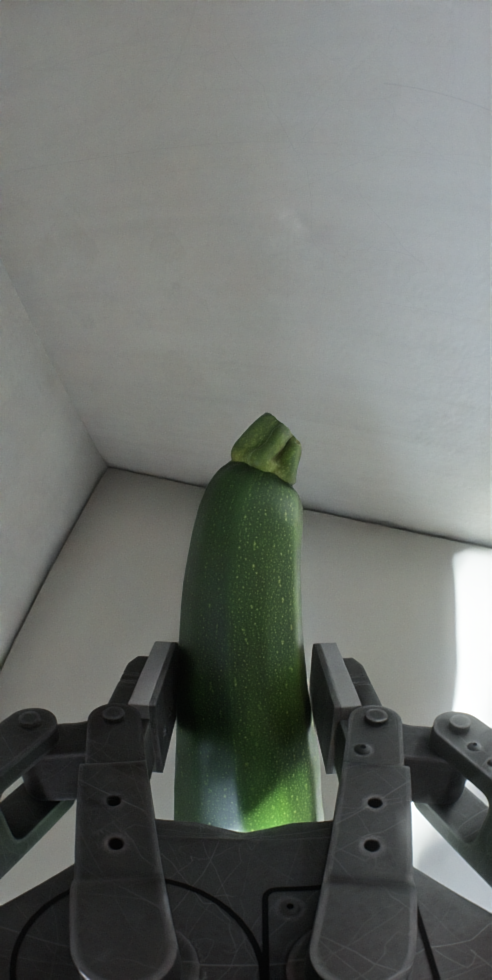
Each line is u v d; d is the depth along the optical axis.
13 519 0.238
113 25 0.082
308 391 0.200
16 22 0.079
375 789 0.057
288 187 0.124
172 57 0.091
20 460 0.236
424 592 0.234
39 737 0.073
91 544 0.280
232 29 0.080
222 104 0.103
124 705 0.089
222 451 0.262
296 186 0.122
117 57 0.093
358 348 0.170
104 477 0.313
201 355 0.203
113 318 0.199
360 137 0.101
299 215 0.131
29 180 0.141
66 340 0.222
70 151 0.127
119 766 0.063
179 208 0.141
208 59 0.091
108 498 0.301
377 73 0.082
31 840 0.064
